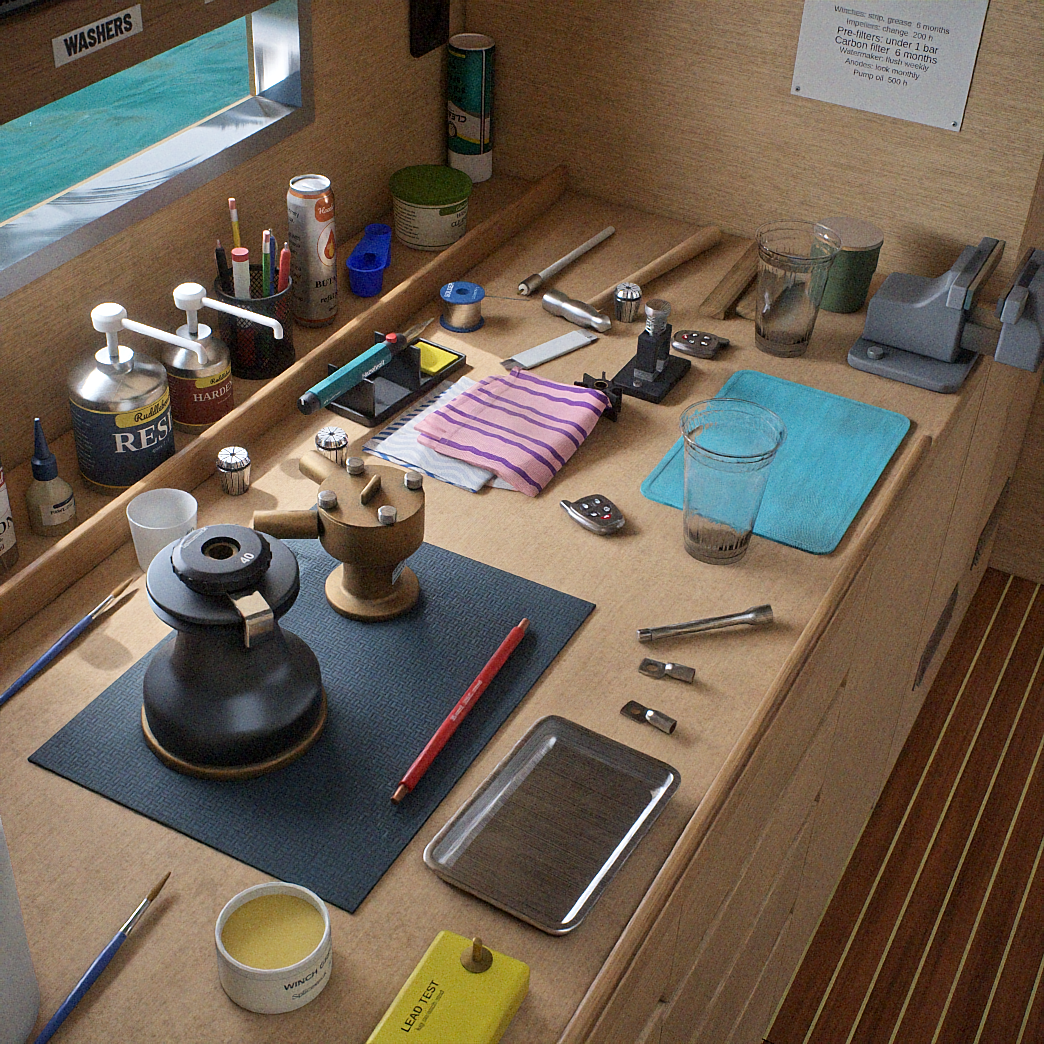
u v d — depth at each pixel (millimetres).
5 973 952
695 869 1164
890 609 1827
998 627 2807
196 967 1050
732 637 1357
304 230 1681
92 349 1567
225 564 1127
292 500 1490
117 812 1158
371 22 1841
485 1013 996
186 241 1651
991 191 1824
